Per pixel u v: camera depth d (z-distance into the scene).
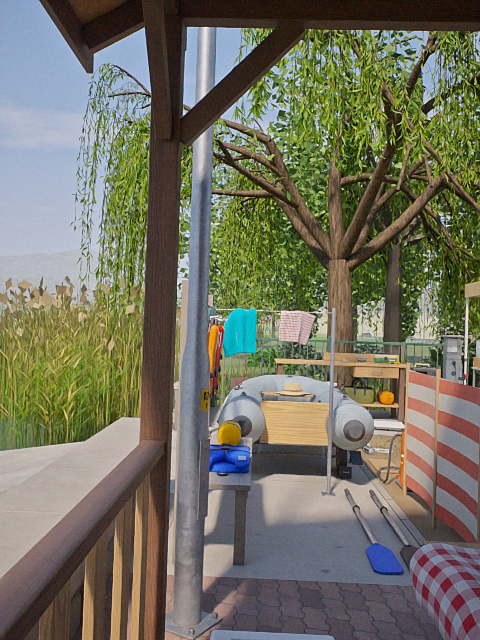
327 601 2.883
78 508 1.166
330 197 11.292
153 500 1.889
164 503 1.888
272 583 3.063
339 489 4.938
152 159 1.899
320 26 1.941
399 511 4.378
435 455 4.028
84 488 2.596
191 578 2.569
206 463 2.607
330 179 11.305
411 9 1.897
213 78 2.627
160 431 1.890
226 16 1.912
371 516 4.241
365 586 3.068
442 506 3.930
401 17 1.898
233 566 3.264
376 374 8.918
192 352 2.584
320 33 6.527
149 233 1.897
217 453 3.660
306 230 12.307
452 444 3.771
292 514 4.221
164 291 1.894
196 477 2.574
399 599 2.934
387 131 9.403
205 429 2.602
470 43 8.186
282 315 4.780
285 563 3.331
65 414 7.872
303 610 2.781
